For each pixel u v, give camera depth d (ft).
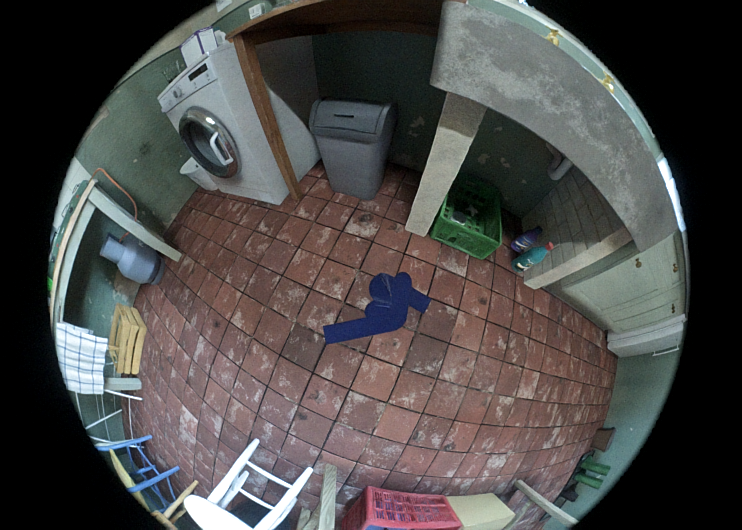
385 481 1.553
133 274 1.644
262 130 1.681
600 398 1.527
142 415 1.250
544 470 1.196
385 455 1.710
